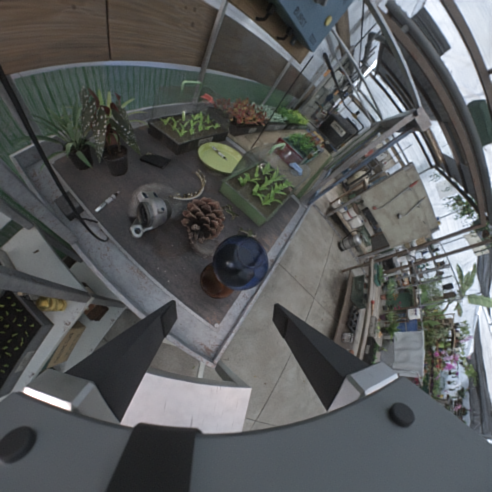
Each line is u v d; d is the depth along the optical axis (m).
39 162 0.169
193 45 0.235
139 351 0.061
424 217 1.462
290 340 0.105
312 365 0.073
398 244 2.008
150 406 0.230
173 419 0.243
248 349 1.194
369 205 1.890
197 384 0.302
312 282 1.801
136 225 0.281
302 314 1.590
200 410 0.282
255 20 0.092
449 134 0.960
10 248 0.180
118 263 0.288
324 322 1.745
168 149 0.419
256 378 1.148
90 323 0.545
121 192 0.311
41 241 0.255
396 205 1.632
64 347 0.379
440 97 0.487
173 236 0.372
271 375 1.223
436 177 2.146
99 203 0.273
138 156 0.354
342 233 2.651
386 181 1.498
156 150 0.393
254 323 1.288
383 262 3.300
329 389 0.056
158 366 0.821
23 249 0.211
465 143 0.596
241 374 1.099
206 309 0.372
